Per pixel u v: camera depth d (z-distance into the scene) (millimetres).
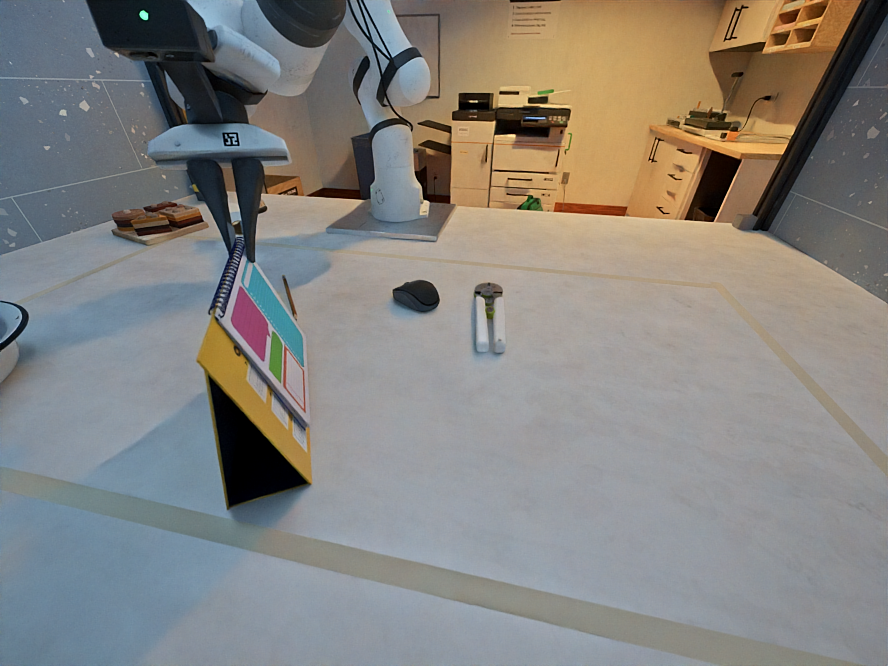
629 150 3360
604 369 499
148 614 264
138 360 506
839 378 488
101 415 421
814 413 434
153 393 452
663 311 632
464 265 788
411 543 306
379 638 253
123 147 1035
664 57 2940
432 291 620
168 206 966
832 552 303
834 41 1820
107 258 801
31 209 854
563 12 2911
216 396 272
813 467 372
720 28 2709
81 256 809
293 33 394
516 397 452
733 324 598
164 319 595
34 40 824
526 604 271
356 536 311
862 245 725
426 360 512
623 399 451
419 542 307
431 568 290
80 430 403
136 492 342
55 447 384
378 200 986
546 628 259
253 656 245
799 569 292
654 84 3051
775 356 527
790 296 682
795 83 2321
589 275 751
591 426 414
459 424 415
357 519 323
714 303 657
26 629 256
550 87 3210
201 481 352
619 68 3038
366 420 419
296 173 3671
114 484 349
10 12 782
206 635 254
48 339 546
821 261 815
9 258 796
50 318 594
